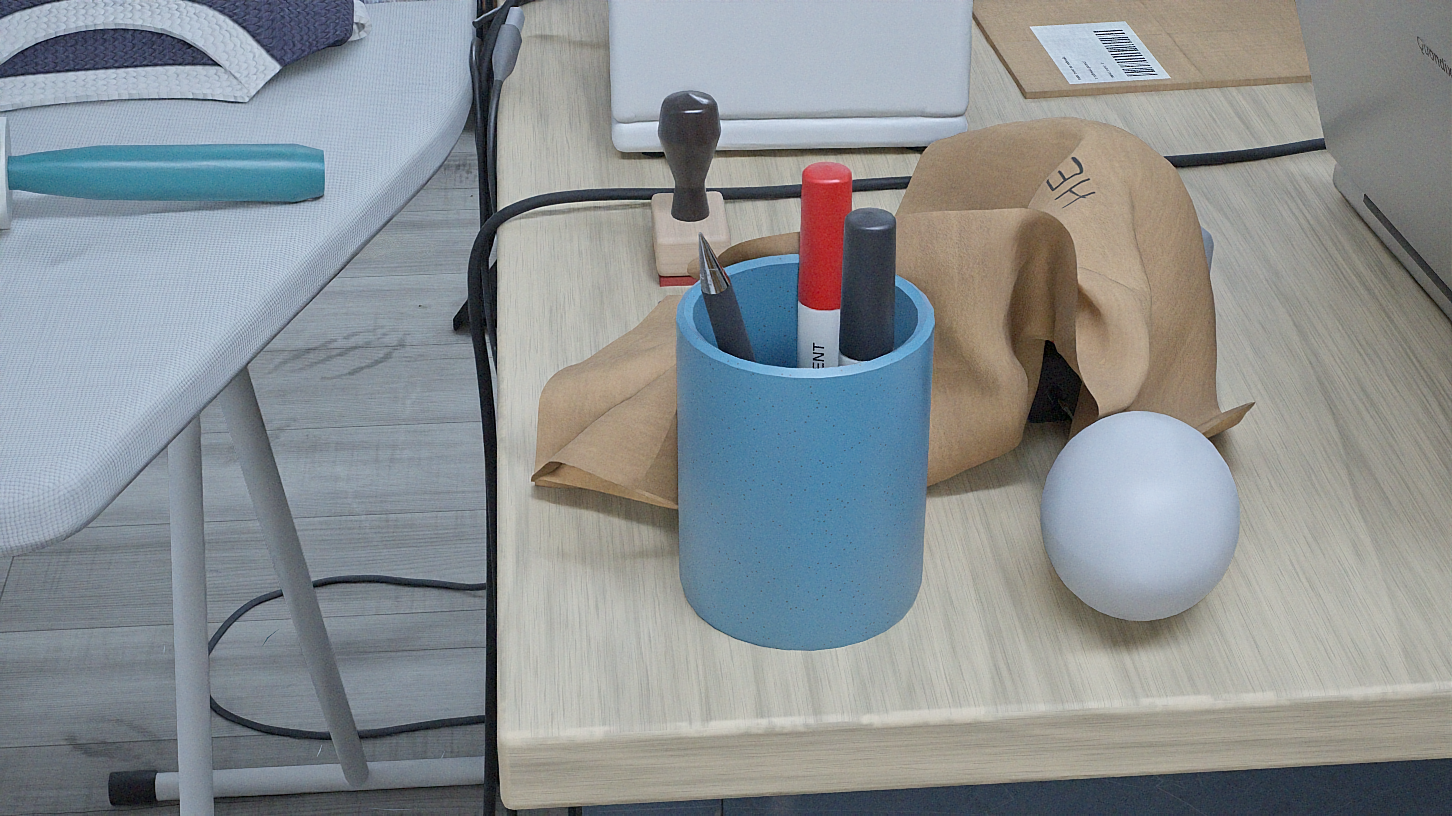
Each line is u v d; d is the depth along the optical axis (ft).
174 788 6.784
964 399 2.648
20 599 7.690
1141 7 4.041
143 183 3.328
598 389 2.744
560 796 2.403
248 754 7.013
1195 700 2.417
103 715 7.171
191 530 5.162
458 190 10.337
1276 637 2.506
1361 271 3.229
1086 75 3.784
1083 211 2.709
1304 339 3.064
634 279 3.205
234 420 4.628
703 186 3.185
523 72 3.824
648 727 2.378
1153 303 2.805
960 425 2.666
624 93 3.463
